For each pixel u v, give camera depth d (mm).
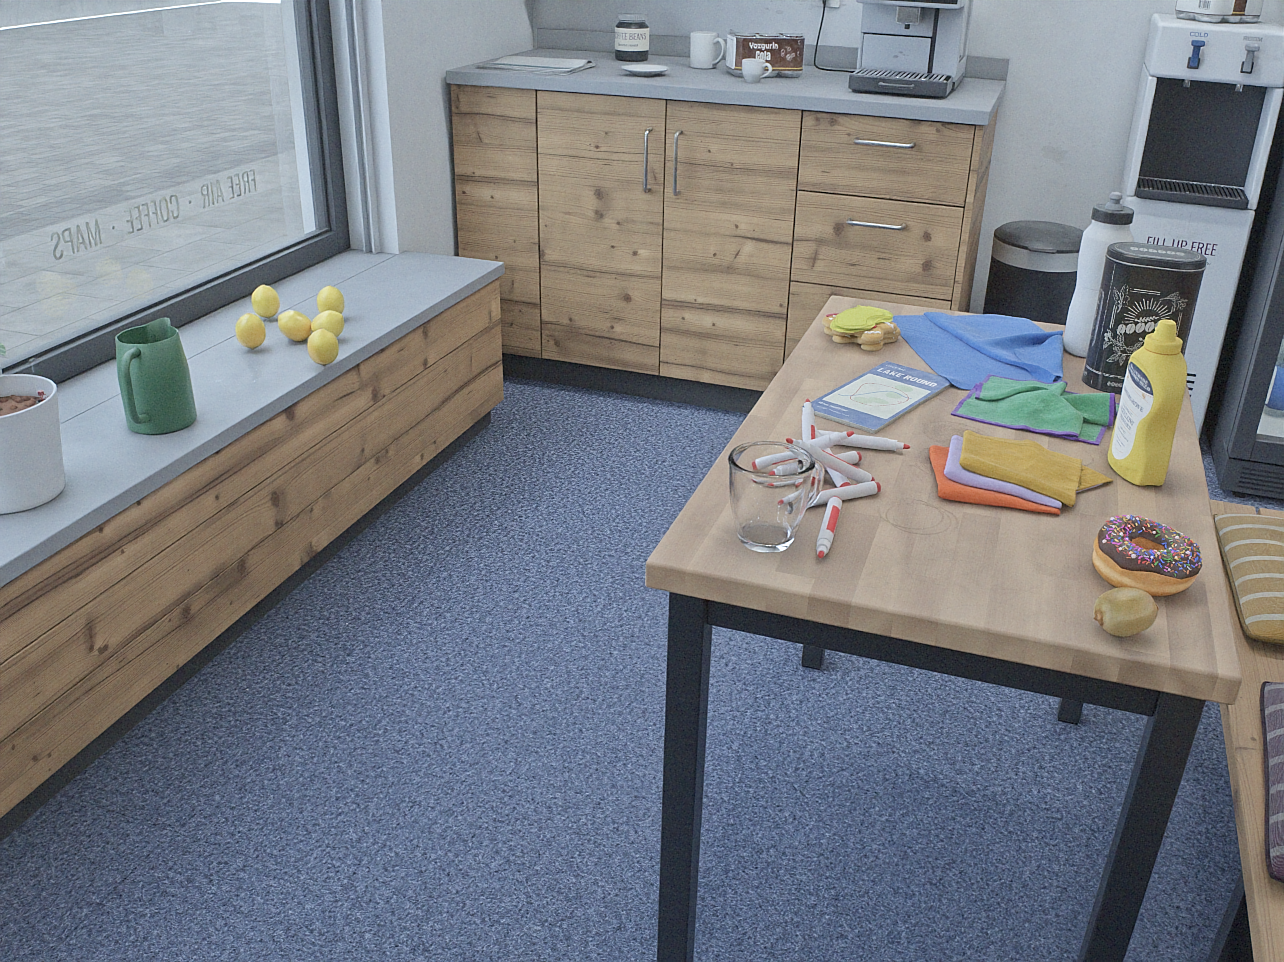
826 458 1292
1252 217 2850
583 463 3049
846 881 1762
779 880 1761
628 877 1761
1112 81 3153
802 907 1714
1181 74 2766
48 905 1671
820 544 1183
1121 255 1531
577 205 3202
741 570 1158
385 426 2641
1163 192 2881
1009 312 3219
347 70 2928
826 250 3022
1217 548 1219
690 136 3012
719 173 3029
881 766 2002
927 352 1730
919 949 1646
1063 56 3168
